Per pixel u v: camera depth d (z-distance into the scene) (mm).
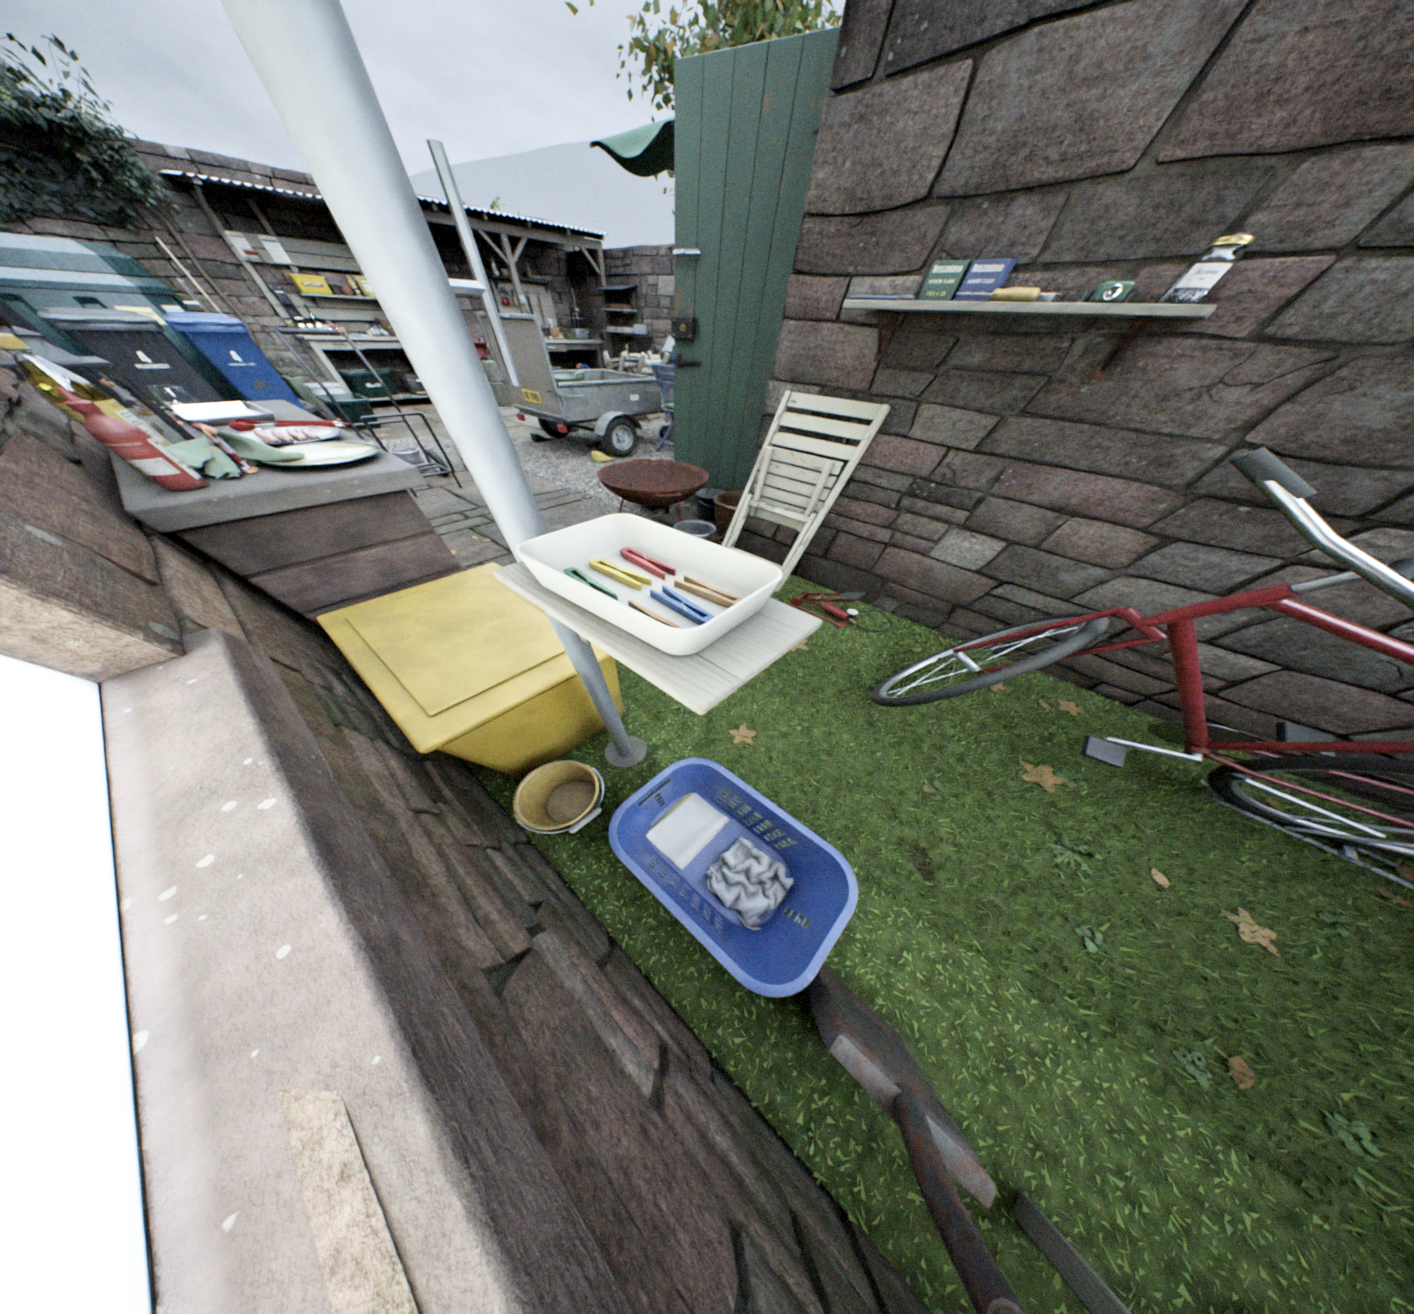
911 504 1374
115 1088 198
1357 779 854
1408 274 623
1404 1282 536
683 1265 284
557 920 648
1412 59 529
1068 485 1065
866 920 840
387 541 954
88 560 449
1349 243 641
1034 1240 528
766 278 1557
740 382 1920
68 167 2916
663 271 4649
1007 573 1326
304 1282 165
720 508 2172
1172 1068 687
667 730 1208
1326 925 869
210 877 279
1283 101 594
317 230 3853
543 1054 350
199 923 258
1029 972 783
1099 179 741
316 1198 180
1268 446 818
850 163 916
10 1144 164
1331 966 811
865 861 934
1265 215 663
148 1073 208
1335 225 631
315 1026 224
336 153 158
